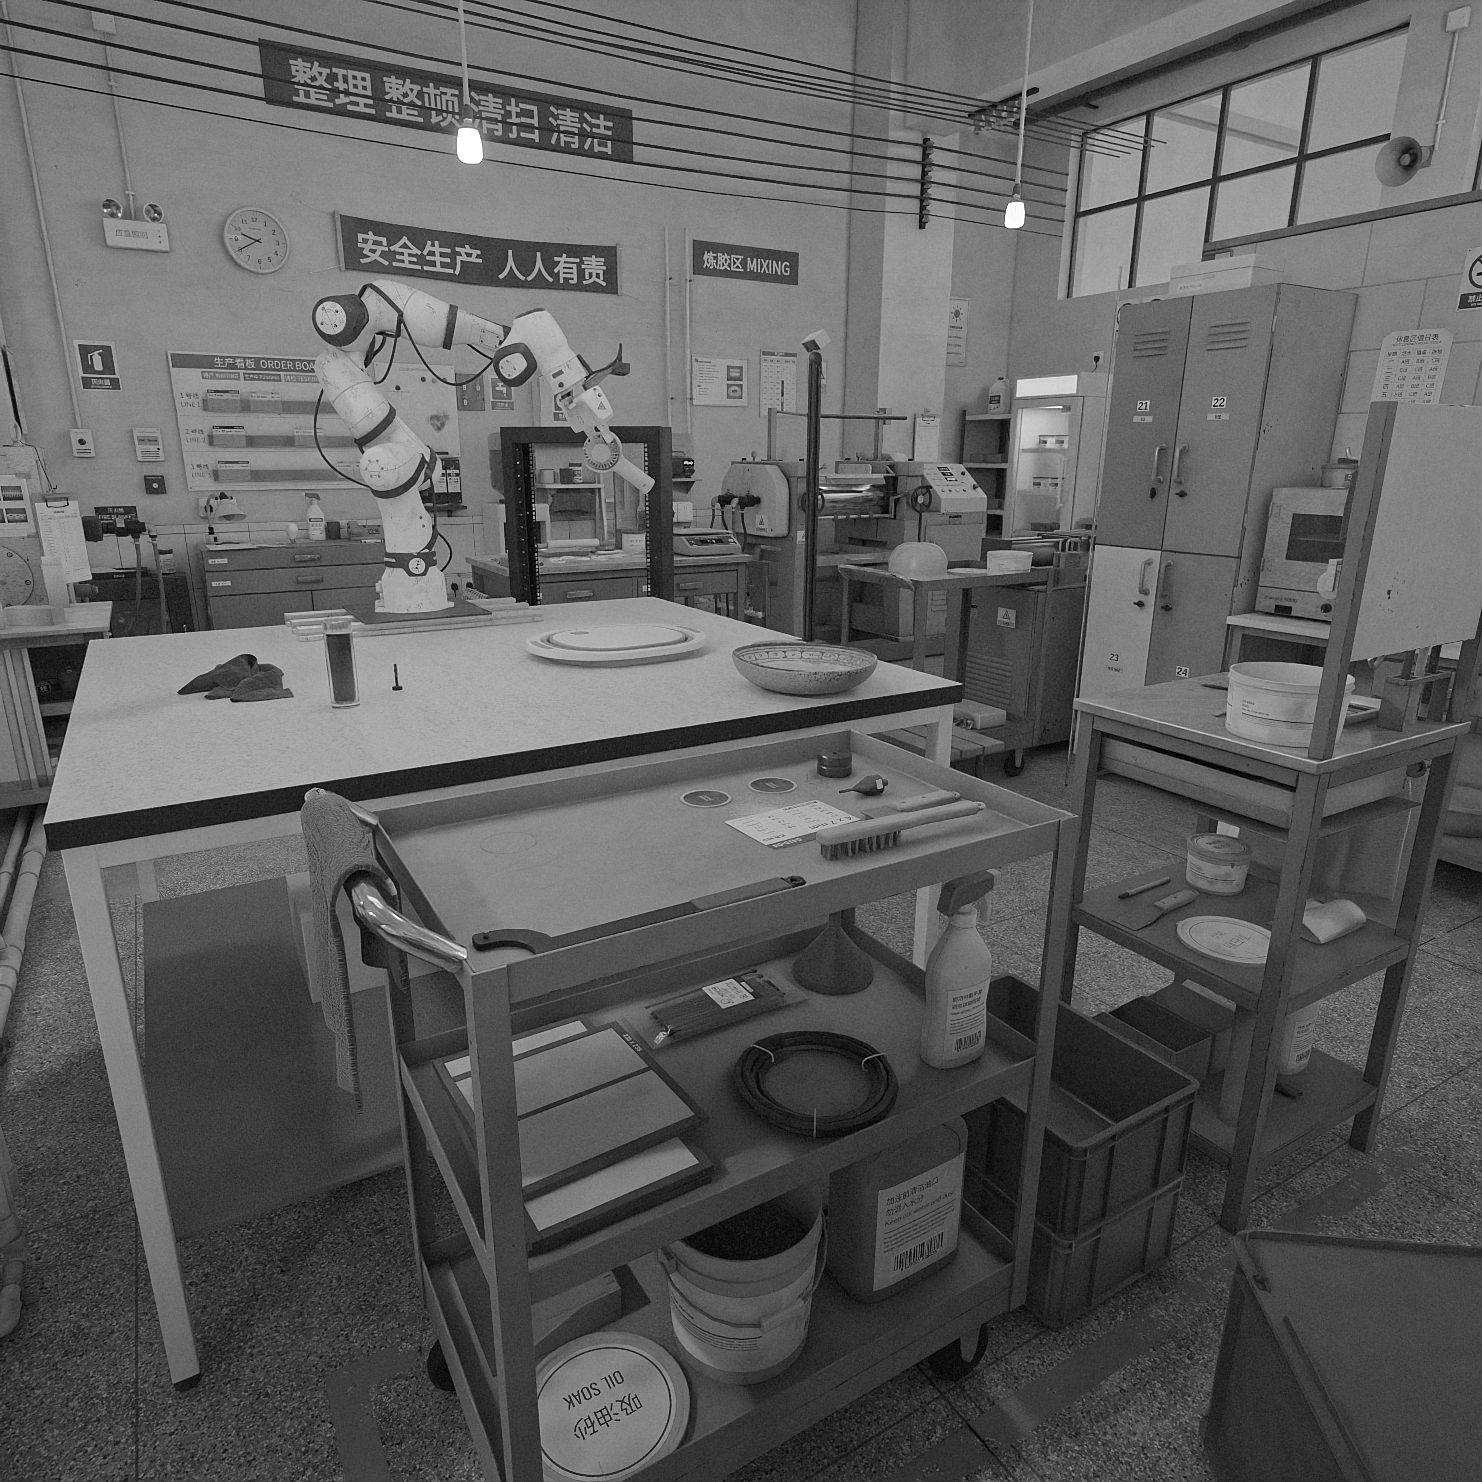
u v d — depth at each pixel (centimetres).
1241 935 171.1
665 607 265.0
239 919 223.9
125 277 470.2
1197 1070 179.0
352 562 510.5
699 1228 99.5
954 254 712.4
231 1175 144.6
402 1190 173.2
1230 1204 163.0
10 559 353.0
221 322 494.3
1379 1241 120.2
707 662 195.4
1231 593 330.5
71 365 467.9
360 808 110.5
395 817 116.6
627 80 565.9
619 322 598.5
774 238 637.1
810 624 210.2
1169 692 179.7
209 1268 156.5
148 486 492.3
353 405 221.1
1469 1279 115.9
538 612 241.5
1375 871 181.0
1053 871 118.4
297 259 504.4
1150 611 358.5
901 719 173.3
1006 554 383.0
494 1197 85.3
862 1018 136.6
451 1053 128.2
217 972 201.0
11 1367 139.5
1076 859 181.2
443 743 140.5
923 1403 134.5
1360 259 323.1
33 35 432.6
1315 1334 108.6
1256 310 309.8
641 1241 95.9
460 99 523.7
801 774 139.5
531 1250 95.6
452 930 93.7
